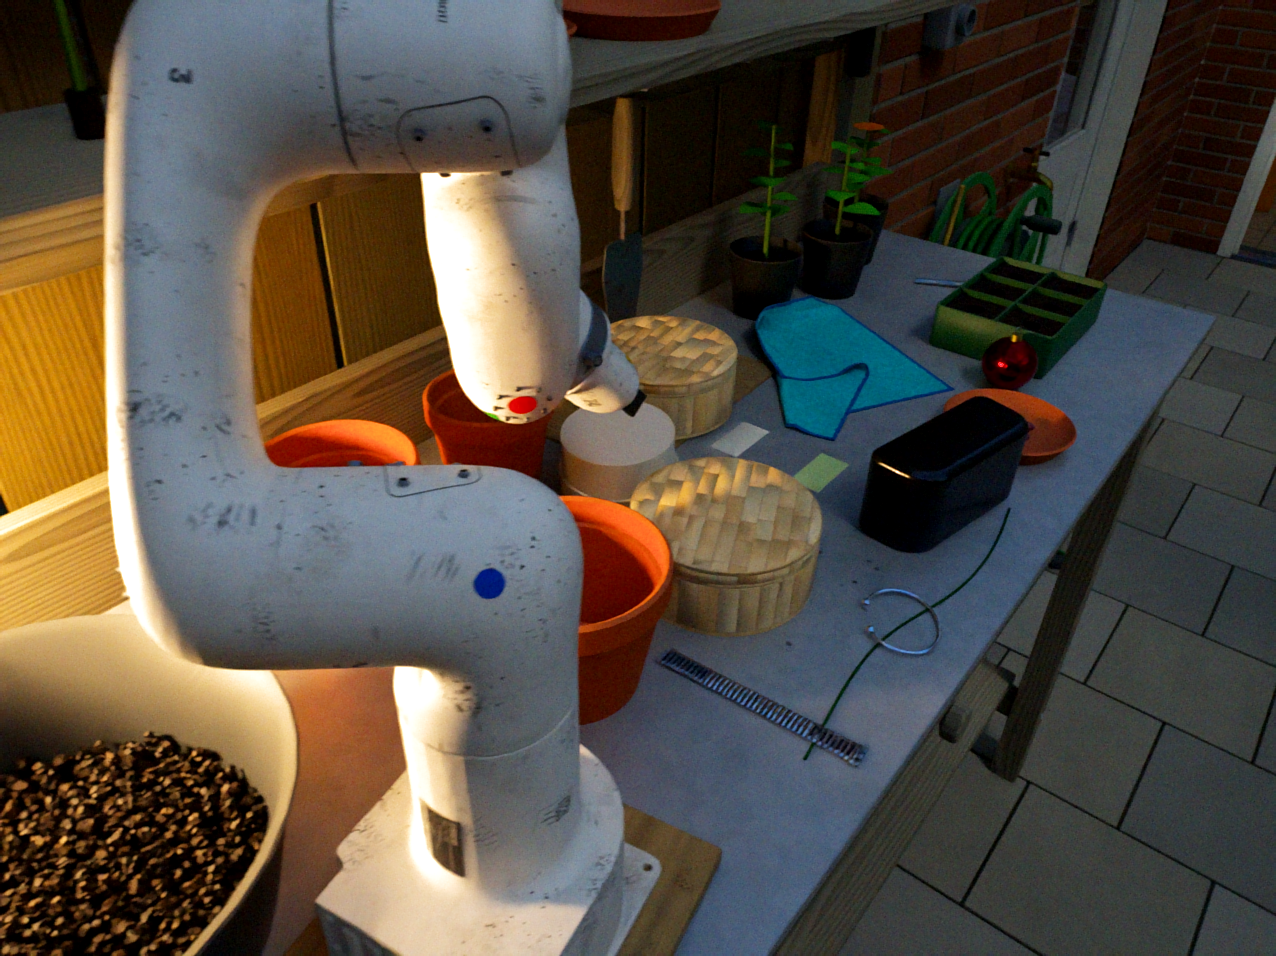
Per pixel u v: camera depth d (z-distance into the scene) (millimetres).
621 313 1054
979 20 1777
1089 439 955
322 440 722
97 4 629
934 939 1432
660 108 1133
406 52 347
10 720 567
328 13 345
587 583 702
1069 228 3241
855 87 1493
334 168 382
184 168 345
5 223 411
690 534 715
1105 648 1952
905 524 783
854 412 991
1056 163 2842
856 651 704
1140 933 1444
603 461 802
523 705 378
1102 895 1495
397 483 359
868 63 1308
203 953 415
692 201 1257
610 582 694
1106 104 3033
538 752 401
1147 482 2450
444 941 426
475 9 348
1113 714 1804
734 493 759
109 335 344
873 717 652
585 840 467
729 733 639
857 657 699
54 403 704
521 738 389
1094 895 1494
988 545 811
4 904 499
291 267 819
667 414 914
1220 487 2438
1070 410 1002
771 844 570
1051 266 3249
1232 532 2281
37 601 681
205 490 344
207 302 355
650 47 744
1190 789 1664
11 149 493
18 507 711
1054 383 1051
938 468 763
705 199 1279
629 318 1012
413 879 450
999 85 1985
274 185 382
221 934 425
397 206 883
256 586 338
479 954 421
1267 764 1711
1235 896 1497
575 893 446
